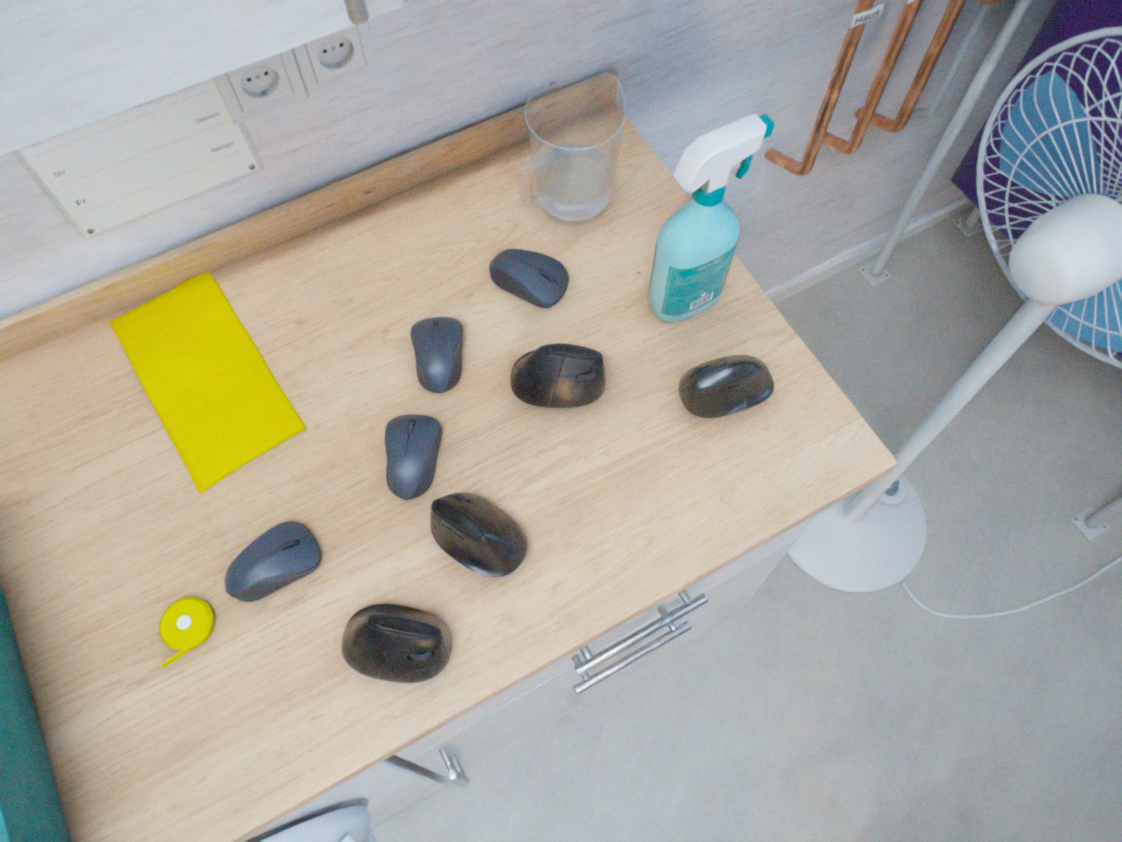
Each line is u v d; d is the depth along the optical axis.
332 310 1.031
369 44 0.924
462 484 0.934
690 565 0.893
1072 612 1.768
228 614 0.873
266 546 0.867
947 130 1.697
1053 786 1.625
